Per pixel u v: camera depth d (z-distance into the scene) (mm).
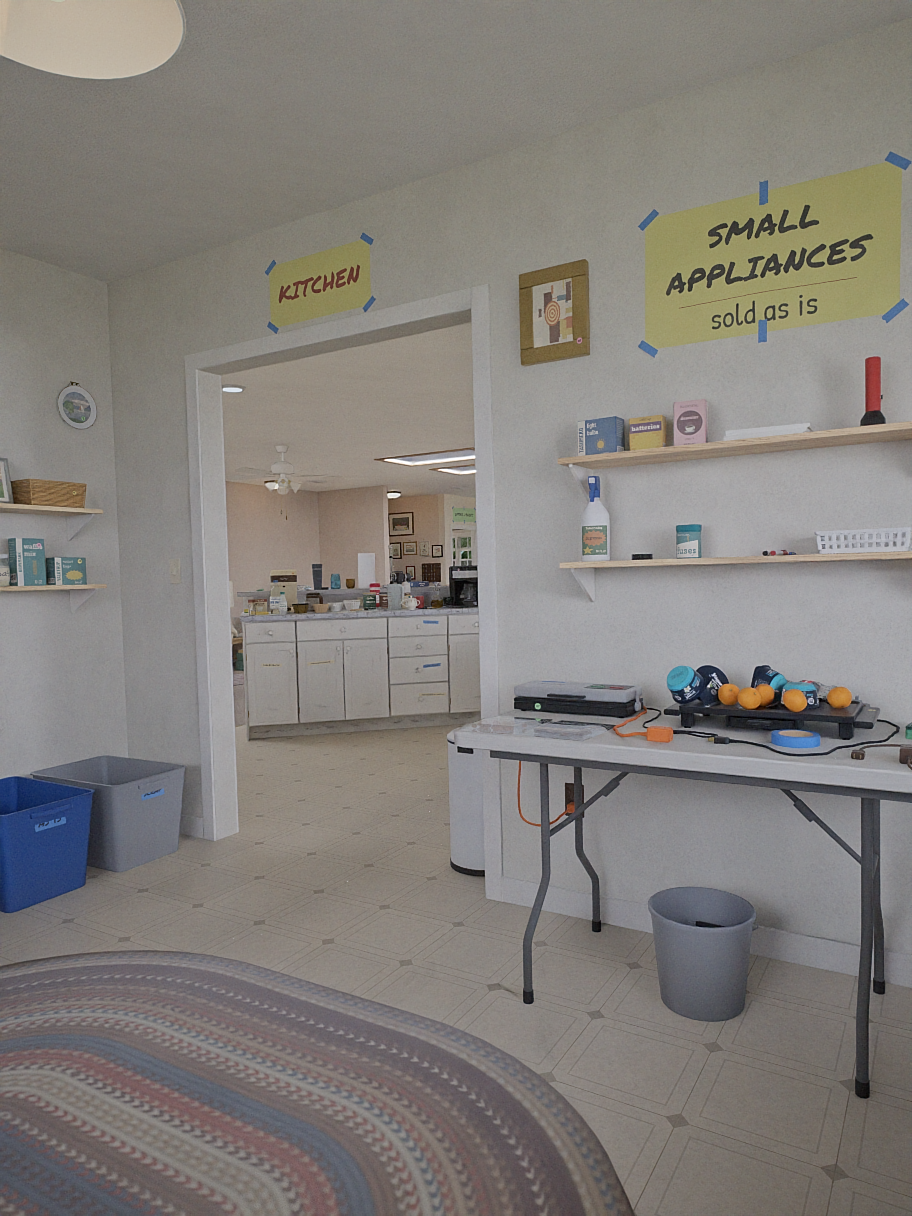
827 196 2244
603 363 2602
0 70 2245
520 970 2385
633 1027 2072
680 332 2471
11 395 3456
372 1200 1510
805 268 2282
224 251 3440
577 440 2538
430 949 2534
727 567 2436
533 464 2748
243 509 11853
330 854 3431
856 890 2299
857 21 2132
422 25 2105
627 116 2520
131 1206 1510
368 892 3006
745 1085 1828
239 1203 1511
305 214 3178
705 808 2508
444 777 4693
